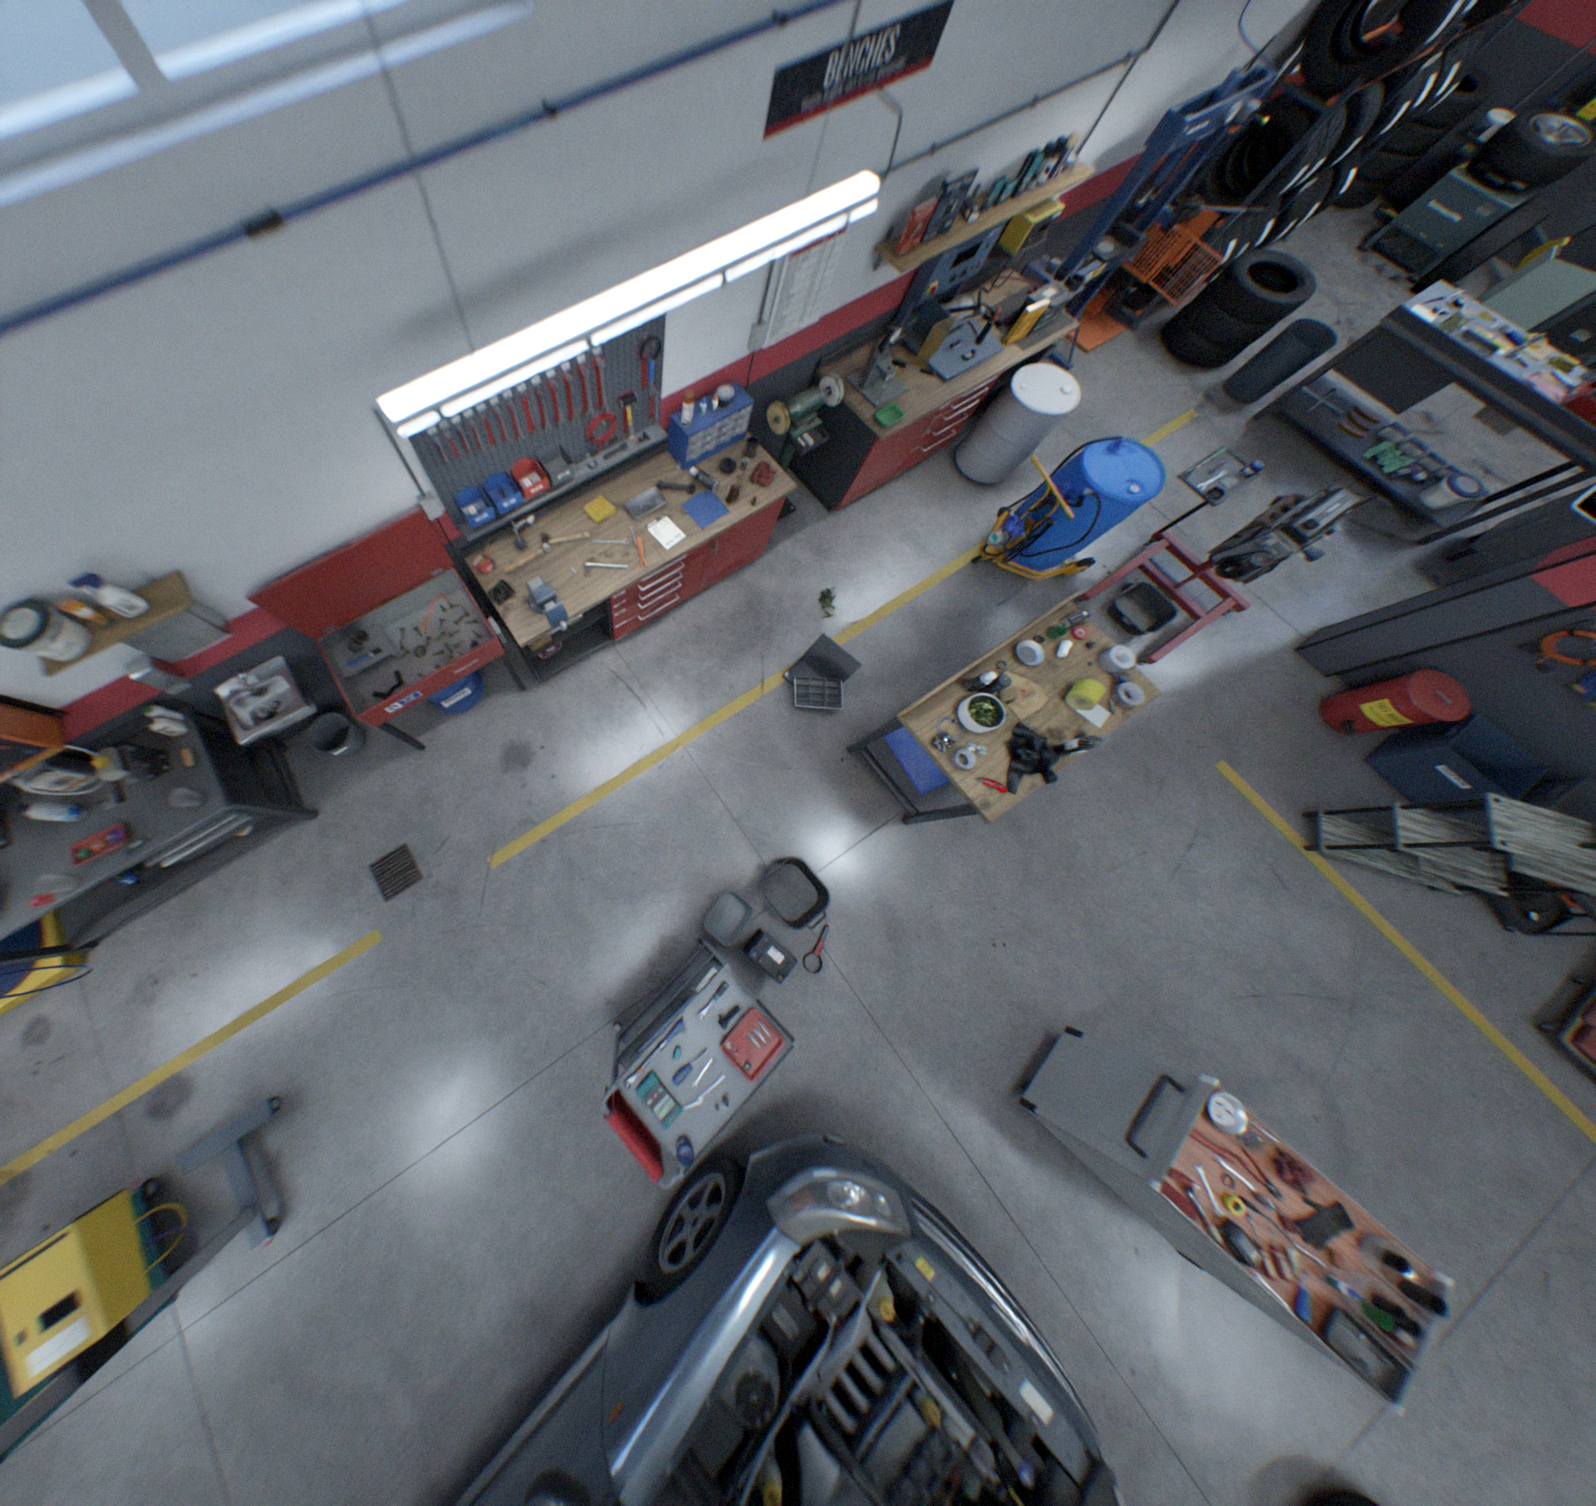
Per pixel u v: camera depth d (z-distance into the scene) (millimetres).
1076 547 3692
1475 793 3242
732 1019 2440
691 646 3952
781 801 3590
